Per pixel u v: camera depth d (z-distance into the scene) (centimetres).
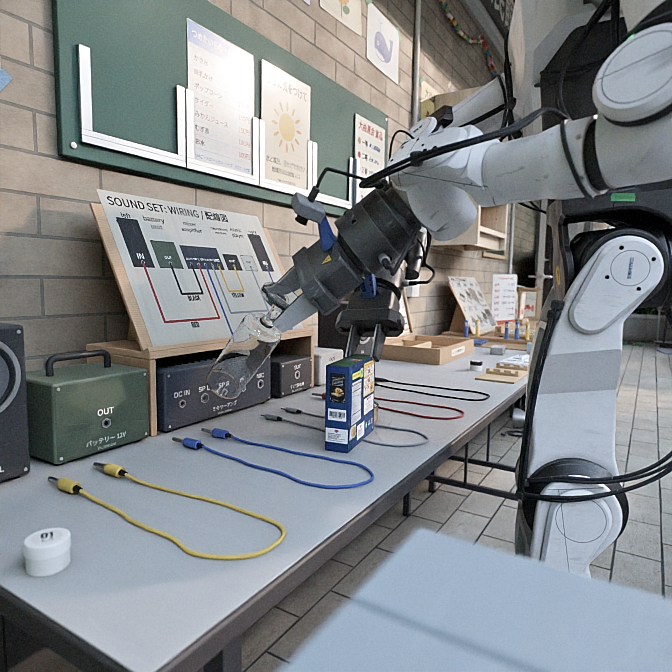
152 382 80.7
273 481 64.2
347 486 62.3
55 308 88.5
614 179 45.5
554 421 74.7
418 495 227.5
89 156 90.5
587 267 69.1
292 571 45.1
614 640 14.9
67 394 67.9
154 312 85.5
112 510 55.3
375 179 59.9
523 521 85.0
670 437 319.4
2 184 80.1
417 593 17.0
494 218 262.9
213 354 100.2
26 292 84.2
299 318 66.0
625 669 13.8
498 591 17.2
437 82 227.9
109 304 97.3
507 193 53.1
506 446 297.2
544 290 535.1
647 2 43.6
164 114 103.4
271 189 132.9
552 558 71.8
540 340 82.9
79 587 41.7
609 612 16.2
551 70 65.8
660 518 209.1
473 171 53.9
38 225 85.2
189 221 102.3
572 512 70.6
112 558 46.1
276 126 132.6
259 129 126.8
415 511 211.6
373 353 83.4
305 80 142.7
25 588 41.5
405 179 59.5
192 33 107.8
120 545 48.3
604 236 69.4
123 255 85.5
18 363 62.1
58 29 84.5
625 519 72.3
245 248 113.2
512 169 51.2
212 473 66.5
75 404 69.0
